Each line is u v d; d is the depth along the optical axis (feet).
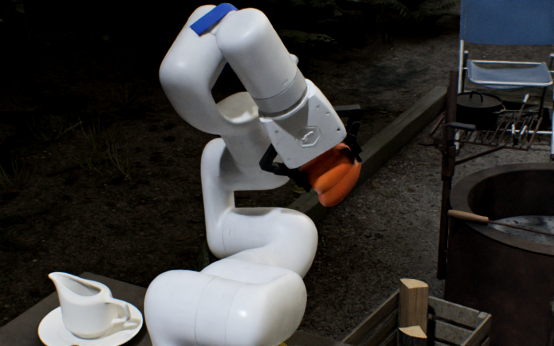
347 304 11.825
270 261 4.566
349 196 14.895
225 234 4.834
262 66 4.010
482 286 10.632
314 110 4.272
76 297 5.261
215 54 4.086
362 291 12.124
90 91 18.679
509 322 10.496
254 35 3.924
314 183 4.580
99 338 5.347
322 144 4.398
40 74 18.821
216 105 4.142
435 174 15.708
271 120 4.251
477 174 11.961
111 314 5.323
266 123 4.262
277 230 4.735
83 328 5.252
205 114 4.153
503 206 12.224
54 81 18.723
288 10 22.662
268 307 3.834
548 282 10.096
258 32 3.931
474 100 13.015
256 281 4.149
